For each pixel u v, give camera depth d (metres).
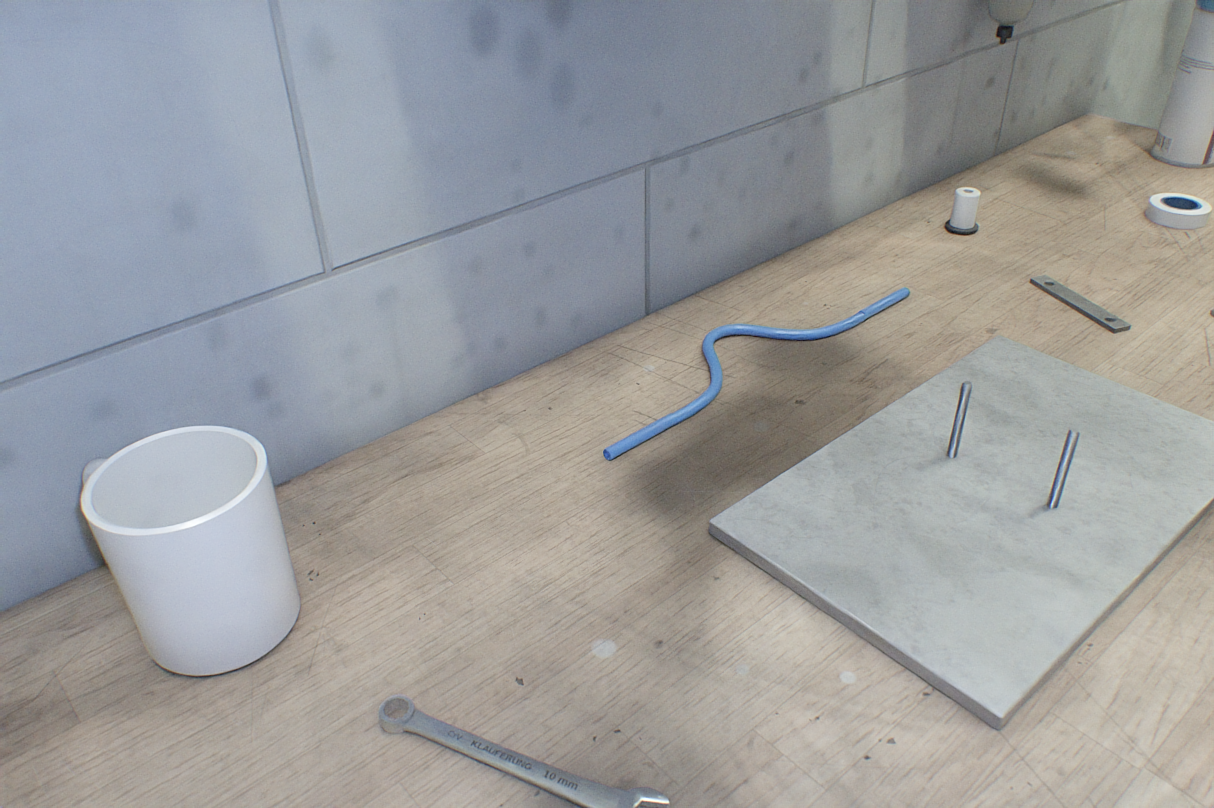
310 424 0.597
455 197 0.599
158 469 0.482
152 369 0.516
